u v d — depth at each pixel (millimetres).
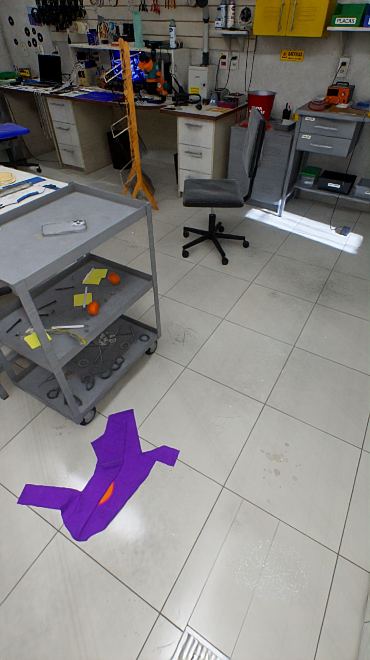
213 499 1282
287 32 2482
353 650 980
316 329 1976
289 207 3222
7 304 2128
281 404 1595
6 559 1138
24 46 3973
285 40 2702
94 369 1580
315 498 1287
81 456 1403
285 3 2391
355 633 1007
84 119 3530
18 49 4051
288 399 1617
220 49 2956
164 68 3154
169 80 3067
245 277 2362
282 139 2705
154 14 3056
